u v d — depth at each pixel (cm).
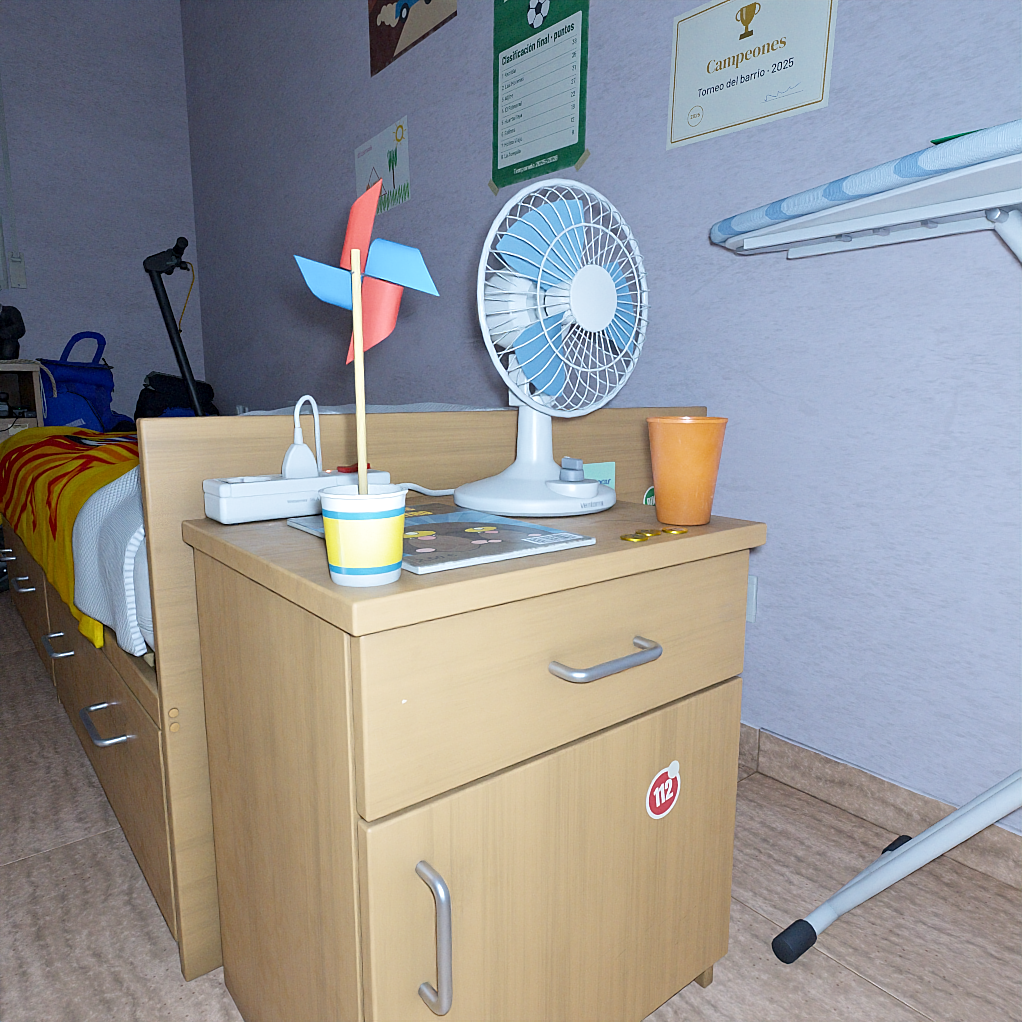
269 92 256.4
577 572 55.8
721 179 121.1
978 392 95.0
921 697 104.5
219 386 330.3
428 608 47.7
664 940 71.2
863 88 102.2
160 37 316.5
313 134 233.6
